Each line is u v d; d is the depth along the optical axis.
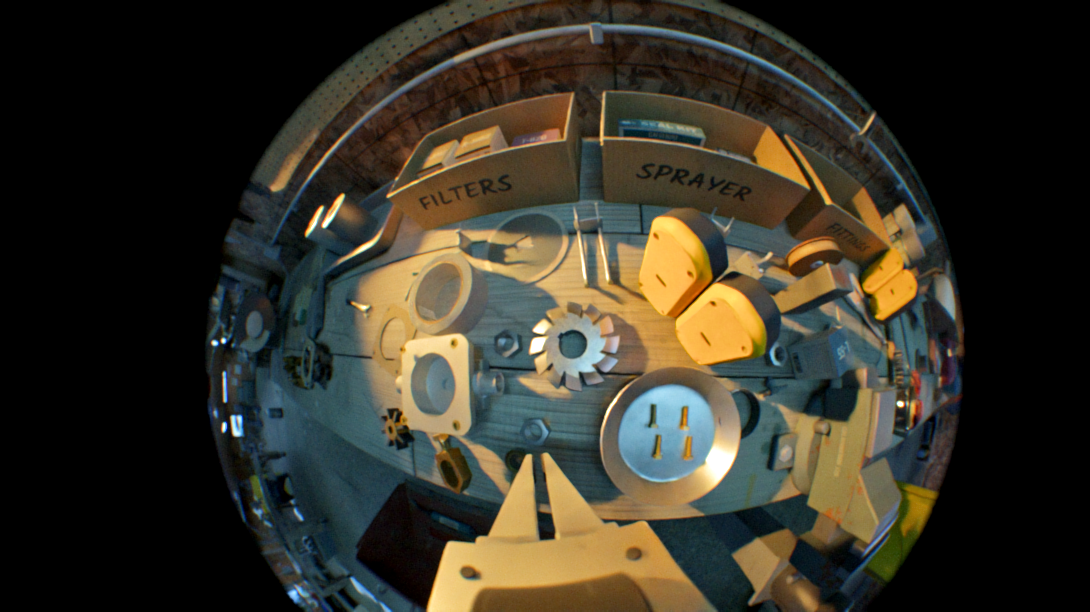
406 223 0.339
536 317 0.285
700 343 0.208
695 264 0.142
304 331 0.375
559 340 0.262
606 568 0.057
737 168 0.178
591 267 0.285
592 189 0.299
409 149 0.267
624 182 0.248
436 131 0.228
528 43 0.102
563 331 0.260
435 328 0.251
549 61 0.145
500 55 0.117
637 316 0.273
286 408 1.455
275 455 1.121
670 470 0.238
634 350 0.269
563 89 0.207
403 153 0.271
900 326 0.196
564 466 0.263
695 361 0.247
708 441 0.236
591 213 0.294
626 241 0.285
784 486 0.225
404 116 0.176
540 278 0.289
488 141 0.219
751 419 0.240
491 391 0.230
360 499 1.127
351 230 0.288
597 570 0.056
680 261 0.153
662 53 0.112
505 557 0.061
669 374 0.233
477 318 0.285
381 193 0.325
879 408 0.105
